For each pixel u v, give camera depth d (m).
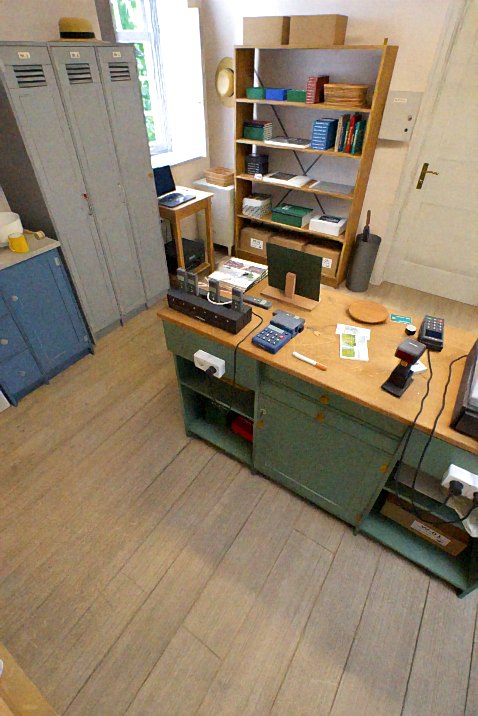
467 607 1.493
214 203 3.620
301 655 1.371
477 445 1.019
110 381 2.485
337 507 1.652
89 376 2.521
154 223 2.834
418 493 1.364
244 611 1.477
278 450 1.670
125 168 2.426
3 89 1.714
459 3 2.196
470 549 1.574
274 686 1.305
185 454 2.043
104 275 2.608
